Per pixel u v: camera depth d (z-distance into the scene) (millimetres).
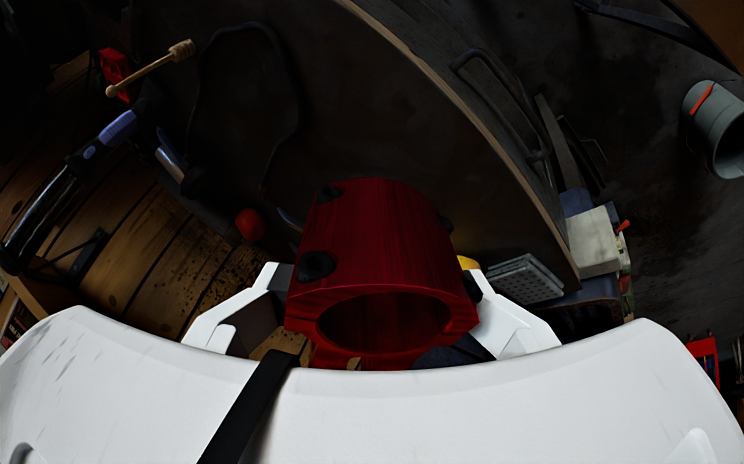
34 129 179
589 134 778
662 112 511
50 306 157
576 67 617
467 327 62
